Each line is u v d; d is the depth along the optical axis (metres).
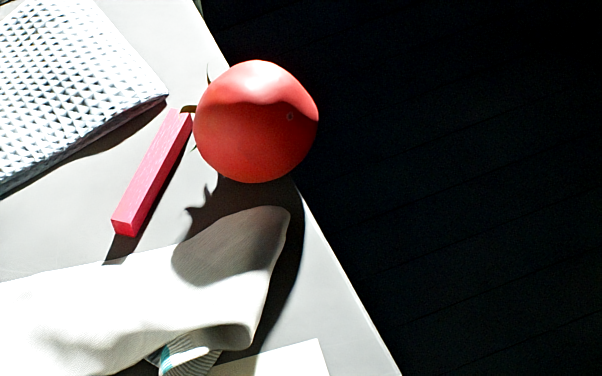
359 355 0.714
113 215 0.783
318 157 2.008
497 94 2.023
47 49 0.874
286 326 0.732
